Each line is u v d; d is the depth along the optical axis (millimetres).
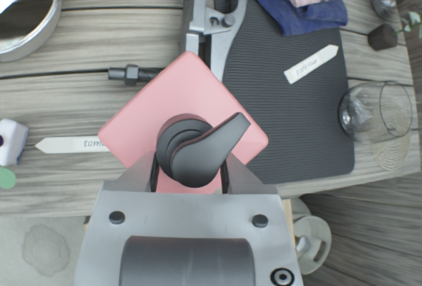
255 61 414
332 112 445
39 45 332
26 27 338
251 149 198
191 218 115
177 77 183
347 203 1010
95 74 362
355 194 972
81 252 98
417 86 691
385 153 481
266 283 91
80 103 356
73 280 88
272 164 414
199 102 185
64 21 353
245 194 127
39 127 342
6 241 1055
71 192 349
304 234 1019
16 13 334
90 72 374
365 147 467
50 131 345
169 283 79
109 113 365
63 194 346
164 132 158
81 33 358
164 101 183
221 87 189
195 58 183
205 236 108
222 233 109
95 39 363
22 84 337
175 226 111
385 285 792
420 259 669
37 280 1079
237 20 372
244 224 113
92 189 356
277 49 424
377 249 851
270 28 423
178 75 183
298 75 429
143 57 378
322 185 439
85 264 94
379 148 477
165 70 184
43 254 1096
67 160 349
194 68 183
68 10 361
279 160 417
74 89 355
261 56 417
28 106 338
